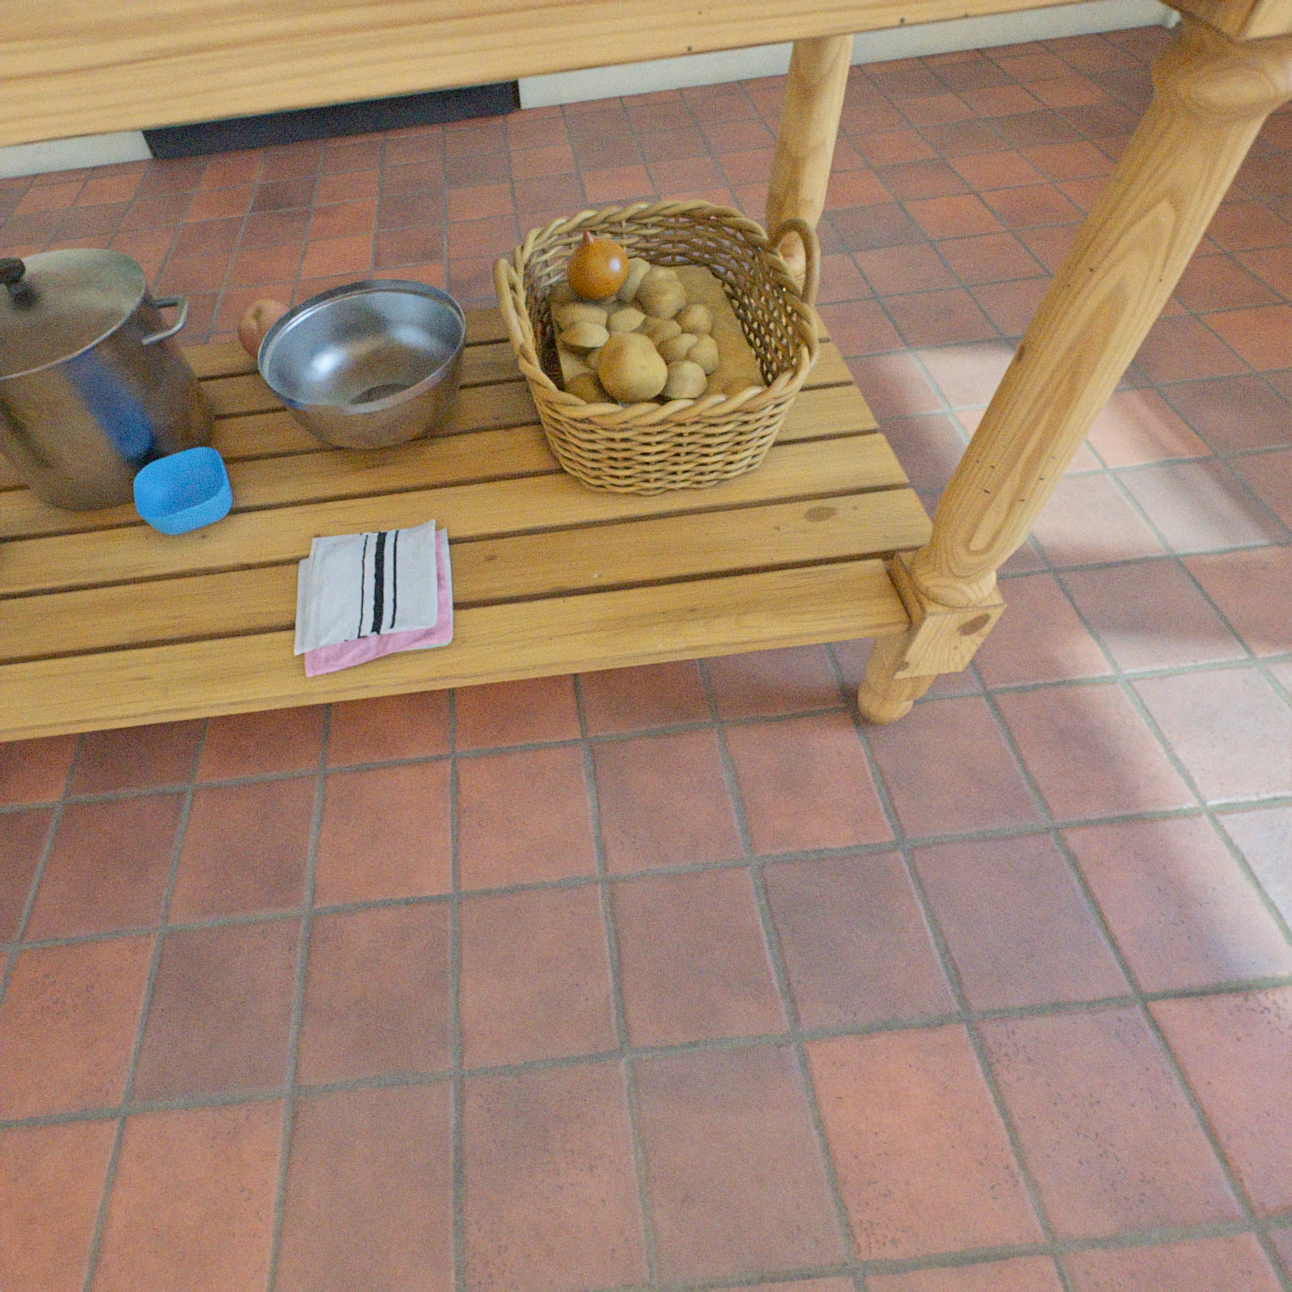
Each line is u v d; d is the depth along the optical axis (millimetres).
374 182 1856
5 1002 786
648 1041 714
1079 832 794
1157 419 1144
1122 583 974
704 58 1987
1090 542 1017
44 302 780
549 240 944
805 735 886
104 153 2042
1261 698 865
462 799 876
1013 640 938
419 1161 674
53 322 766
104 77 320
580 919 785
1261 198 1477
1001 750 855
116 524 884
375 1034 738
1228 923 732
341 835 862
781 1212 632
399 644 724
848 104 1887
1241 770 818
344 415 803
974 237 1482
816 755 870
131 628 784
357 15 311
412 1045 730
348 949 787
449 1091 704
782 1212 632
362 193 1825
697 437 752
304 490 887
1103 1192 622
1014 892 765
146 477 871
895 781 844
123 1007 773
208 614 786
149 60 317
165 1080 730
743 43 330
